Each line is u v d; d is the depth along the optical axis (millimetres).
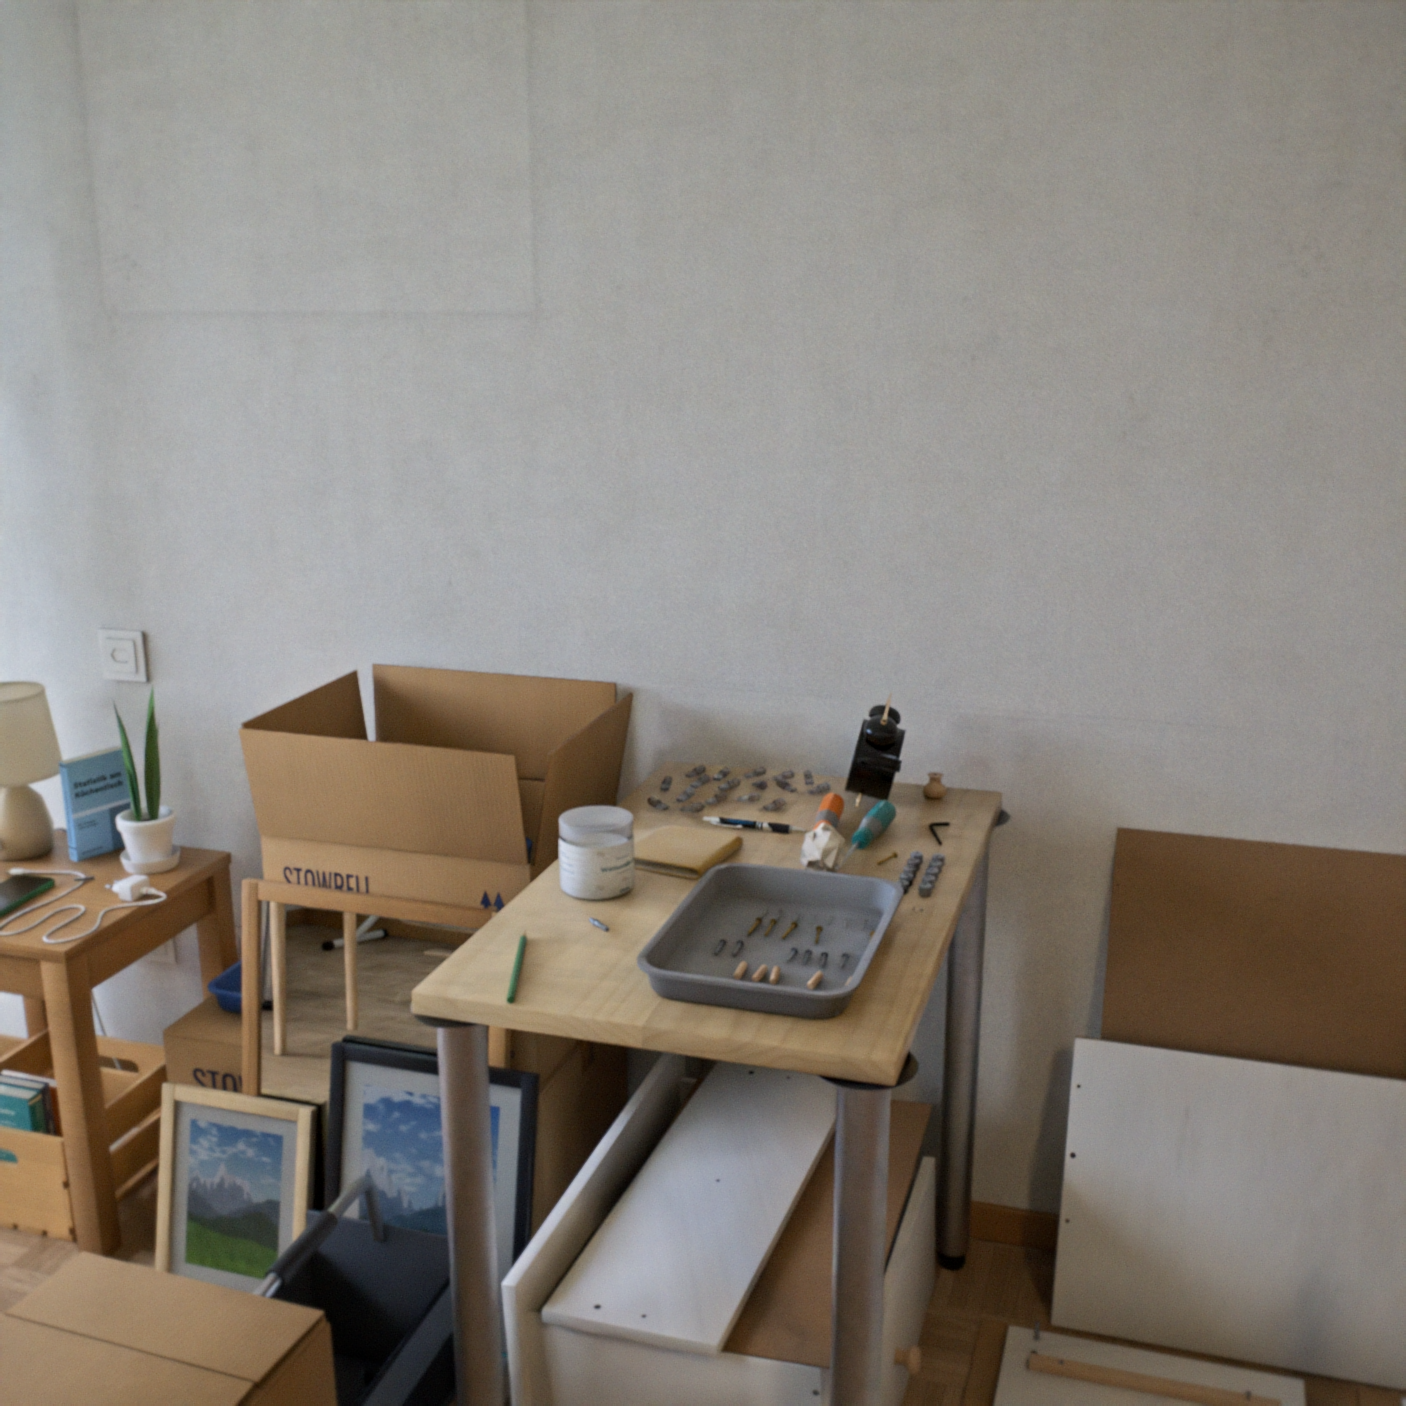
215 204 2280
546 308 2167
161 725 2551
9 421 2489
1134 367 1953
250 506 2393
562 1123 2163
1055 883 2157
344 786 2037
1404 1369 1996
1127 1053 2113
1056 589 2053
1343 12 1784
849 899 1713
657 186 2076
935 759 2164
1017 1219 2295
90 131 2312
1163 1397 1963
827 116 1987
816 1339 1663
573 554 2250
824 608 2157
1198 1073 2085
